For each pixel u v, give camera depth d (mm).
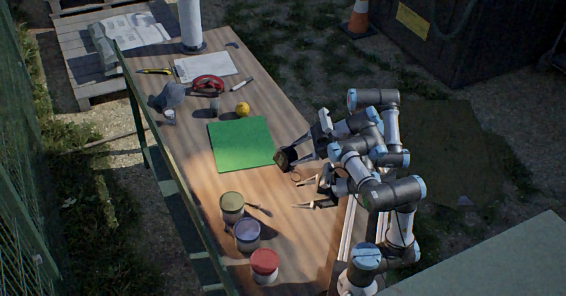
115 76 3679
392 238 1462
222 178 1974
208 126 2188
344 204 1893
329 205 1646
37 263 1753
